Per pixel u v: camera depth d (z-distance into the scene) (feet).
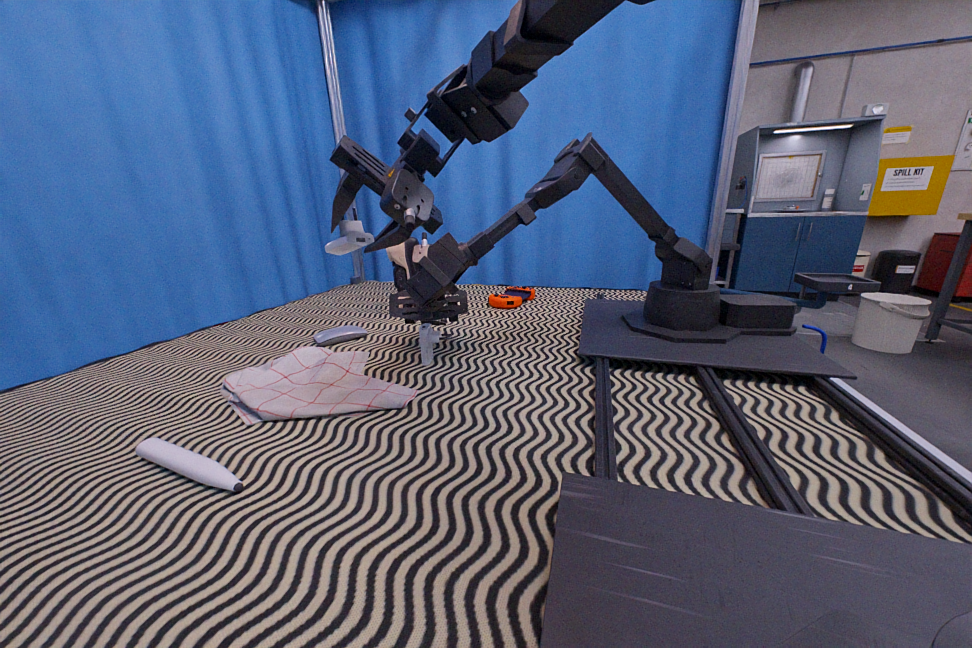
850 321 9.406
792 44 11.284
